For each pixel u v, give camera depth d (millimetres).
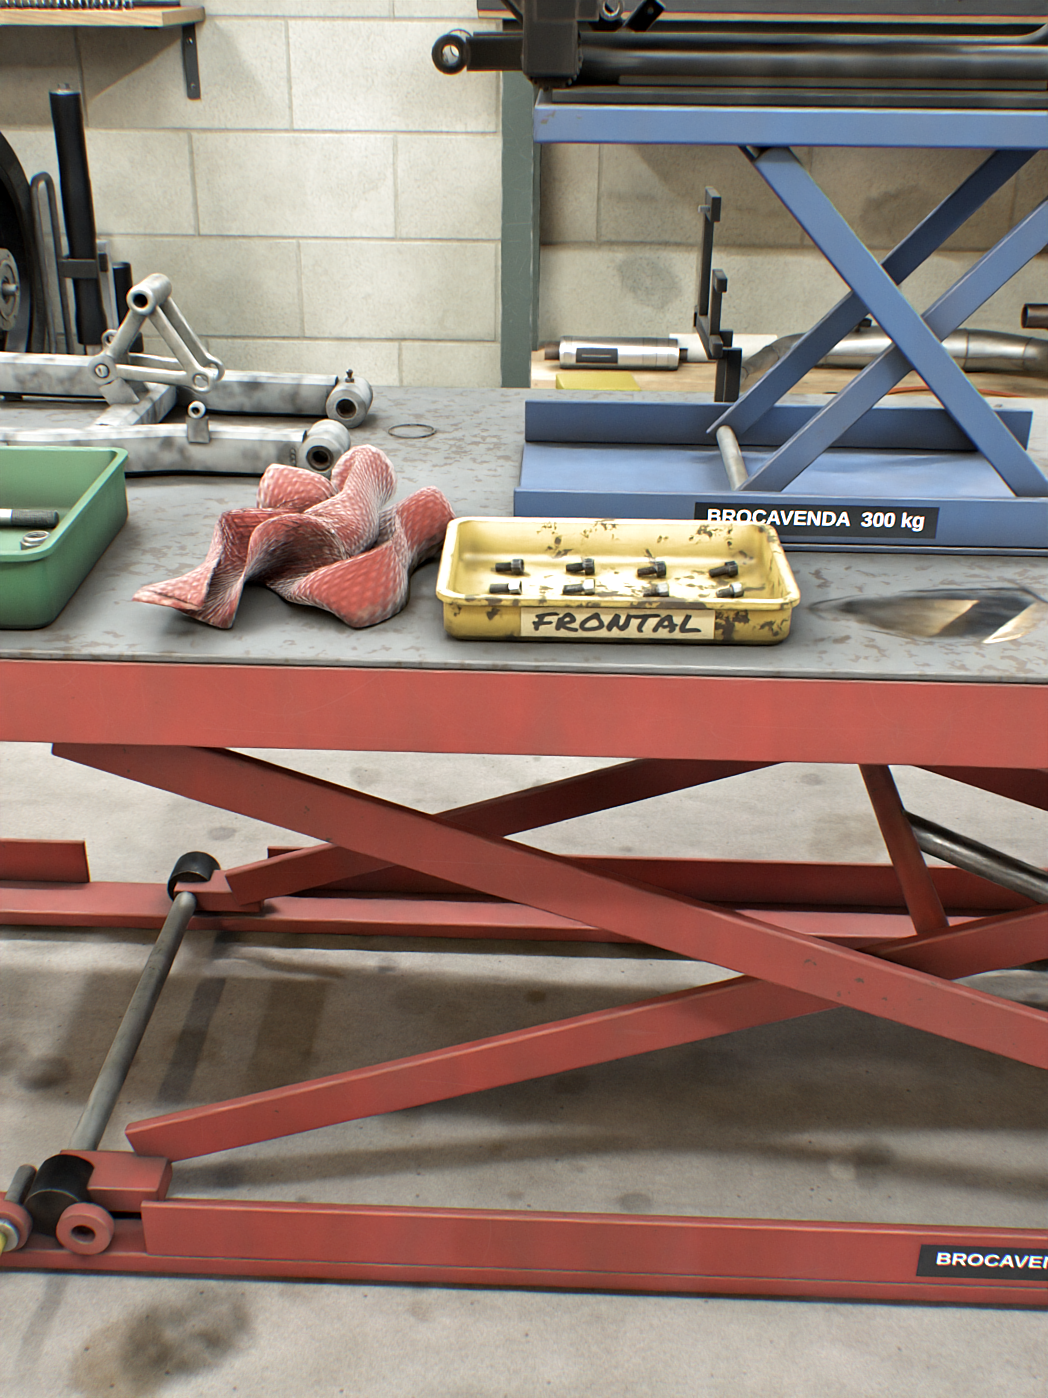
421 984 1471
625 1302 1125
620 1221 1091
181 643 860
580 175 2913
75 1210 1103
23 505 1044
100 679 856
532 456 1169
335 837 986
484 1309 1118
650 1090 1336
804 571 970
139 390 1216
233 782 971
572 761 1883
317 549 918
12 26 2835
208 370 1172
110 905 1536
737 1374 1068
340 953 1516
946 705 842
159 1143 1157
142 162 2934
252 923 1521
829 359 2852
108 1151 1168
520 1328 1102
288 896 1553
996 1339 1097
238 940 1534
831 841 1717
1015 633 883
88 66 2861
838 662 844
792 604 847
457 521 961
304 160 2921
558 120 893
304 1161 1253
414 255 2992
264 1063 1364
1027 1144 1279
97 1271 1147
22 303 2919
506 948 1526
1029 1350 1089
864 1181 1238
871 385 977
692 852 1693
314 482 946
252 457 1124
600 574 954
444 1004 1443
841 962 1014
